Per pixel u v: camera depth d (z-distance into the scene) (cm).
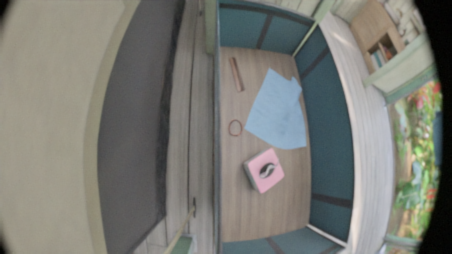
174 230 70.5
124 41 34.6
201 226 71.3
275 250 37.8
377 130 83.0
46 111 11.8
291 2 47.8
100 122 28.2
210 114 83.5
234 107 59.6
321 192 44.4
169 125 81.9
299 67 61.3
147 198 51.8
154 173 62.4
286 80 62.6
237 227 50.3
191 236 69.6
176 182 76.0
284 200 52.2
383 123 85.1
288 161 55.4
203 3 104.2
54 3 6.9
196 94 85.8
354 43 107.4
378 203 66.5
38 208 7.4
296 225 49.7
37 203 7.5
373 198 68.7
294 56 63.9
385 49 60.0
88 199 20.7
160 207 65.4
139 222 42.4
